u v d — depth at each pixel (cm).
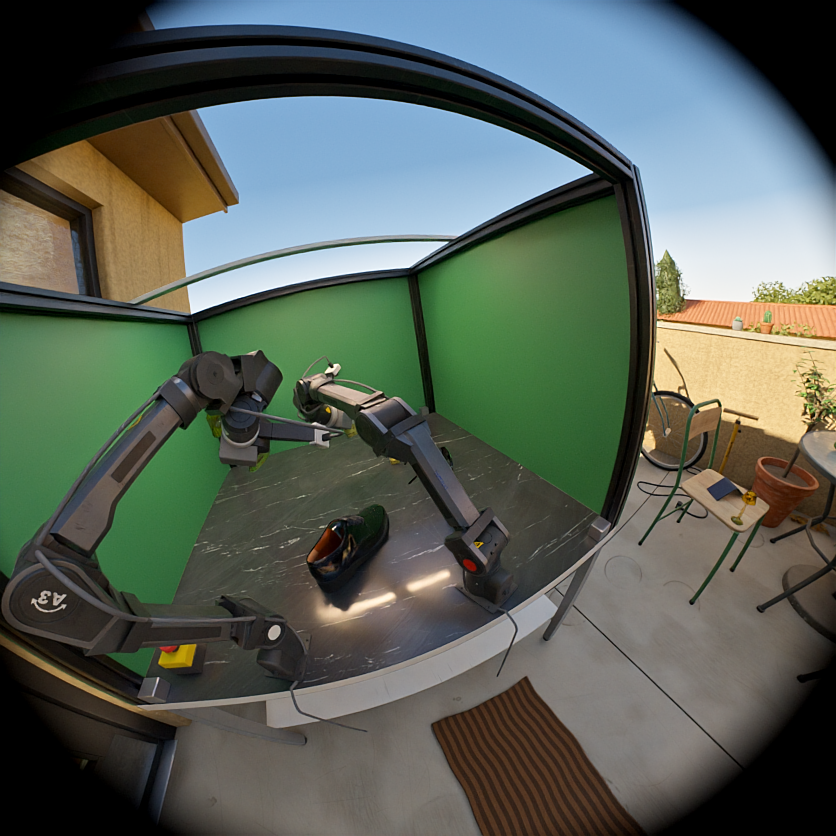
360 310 114.4
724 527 78.0
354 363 120.6
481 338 84.5
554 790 22.3
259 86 8.0
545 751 33.0
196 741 31.7
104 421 33.0
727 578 55.2
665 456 158.3
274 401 110.9
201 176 87.0
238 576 47.8
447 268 89.8
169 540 45.9
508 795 24.1
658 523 105.3
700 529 86.3
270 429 37.0
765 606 34.1
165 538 44.6
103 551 23.9
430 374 132.4
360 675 28.0
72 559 7.9
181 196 97.1
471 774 31.4
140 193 70.5
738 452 96.4
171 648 21.7
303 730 45.4
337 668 29.1
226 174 104.8
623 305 36.1
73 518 9.0
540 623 65.6
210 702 19.2
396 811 23.3
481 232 60.7
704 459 124.7
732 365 94.0
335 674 28.0
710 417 72.5
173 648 22.0
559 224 41.7
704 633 43.1
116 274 66.4
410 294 119.5
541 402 66.2
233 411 29.4
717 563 49.6
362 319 116.0
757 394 79.8
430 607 40.6
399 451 40.3
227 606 25.8
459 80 10.7
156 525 43.0
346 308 111.7
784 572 39.0
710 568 64.5
